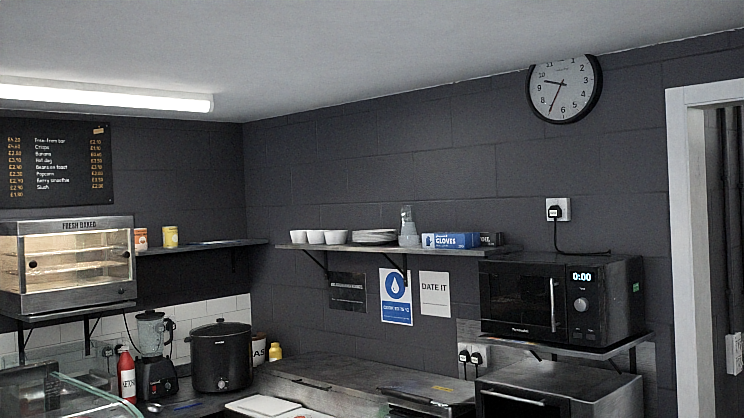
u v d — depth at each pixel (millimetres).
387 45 2093
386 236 2928
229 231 3867
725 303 2434
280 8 1638
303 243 3287
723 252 2432
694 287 2177
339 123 3354
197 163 3726
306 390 2955
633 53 2296
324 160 3445
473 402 2336
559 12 1790
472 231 2802
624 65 2319
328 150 3420
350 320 3352
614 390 2082
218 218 3815
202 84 2635
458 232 2647
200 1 1553
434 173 2935
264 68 2371
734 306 2511
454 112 2845
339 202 3376
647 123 2271
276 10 1654
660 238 2255
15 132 3037
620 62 2329
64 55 2036
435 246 2633
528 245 2615
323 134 3442
